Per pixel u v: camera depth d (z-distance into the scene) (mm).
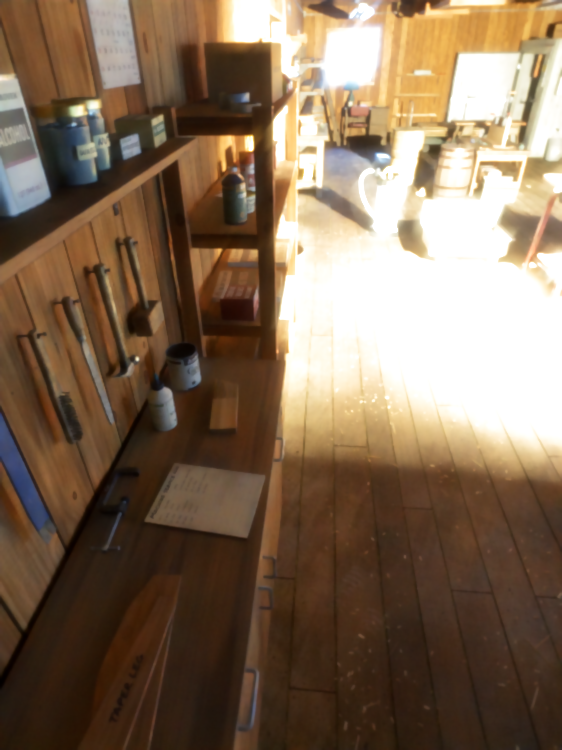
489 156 6608
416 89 10571
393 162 7492
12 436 875
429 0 7291
